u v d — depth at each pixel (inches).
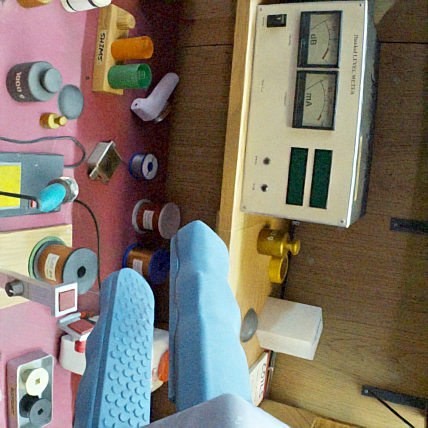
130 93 30.71
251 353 28.24
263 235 25.94
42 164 23.30
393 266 28.56
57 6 23.21
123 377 5.34
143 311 6.58
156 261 31.99
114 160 28.52
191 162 35.44
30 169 22.57
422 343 27.88
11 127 21.93
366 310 29.65
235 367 4.52
